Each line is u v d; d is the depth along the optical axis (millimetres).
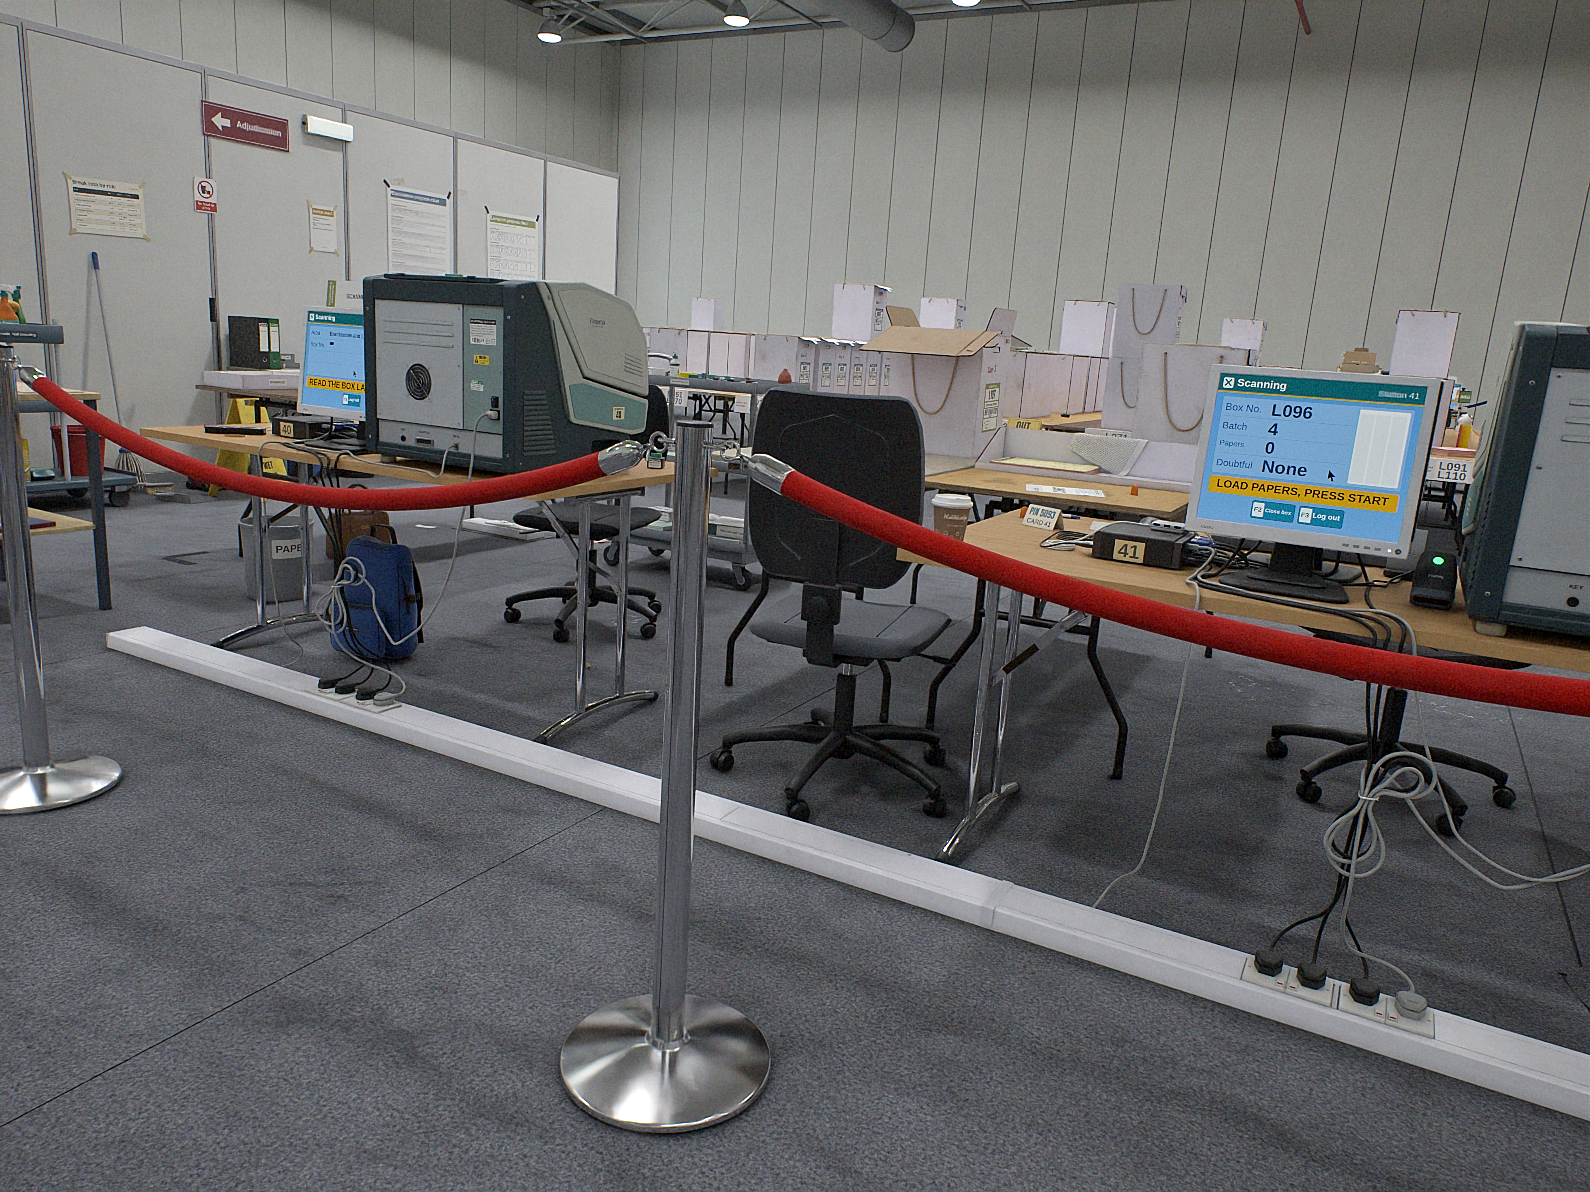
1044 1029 1883
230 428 3373
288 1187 1439
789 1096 1675
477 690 3412
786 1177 1513
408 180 8094
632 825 2554
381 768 2781
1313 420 1985
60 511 5762
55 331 5533
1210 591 1983
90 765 2611
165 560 4837
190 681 3324
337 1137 1532
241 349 6980
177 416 6867
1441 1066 1833
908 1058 1783
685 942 1672
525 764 2761
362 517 5115
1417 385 1903
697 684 1580
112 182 6304
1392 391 1924
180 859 2263
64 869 2194
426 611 4285
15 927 1984
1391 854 2668
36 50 5868
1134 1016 1938
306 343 3246
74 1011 1763
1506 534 1726
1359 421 1951
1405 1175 1594
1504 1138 1686
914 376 3794
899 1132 1614
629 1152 1539
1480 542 1777
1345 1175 1586
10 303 5481
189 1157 1478
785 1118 1627
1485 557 1745
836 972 2013
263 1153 1494
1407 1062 1857
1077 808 2818
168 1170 1454
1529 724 3772
